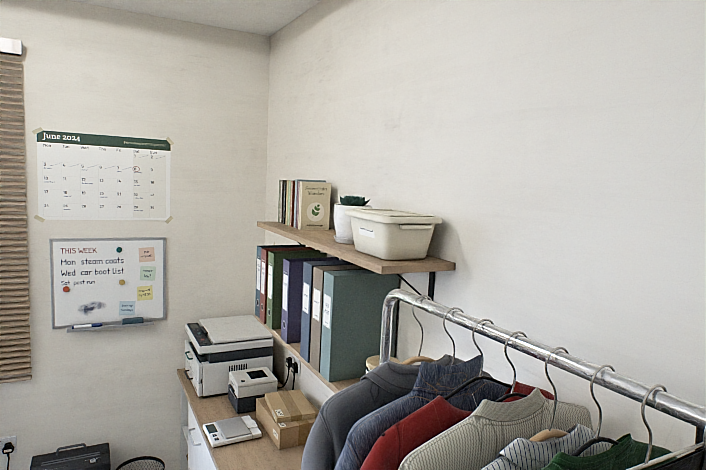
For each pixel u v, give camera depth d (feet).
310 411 6.896
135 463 9.036
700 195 2.722
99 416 8.648
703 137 2.705
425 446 2.496
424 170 4.967
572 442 2.558
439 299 4.783
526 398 2.780
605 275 3.233
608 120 3.198
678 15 2.810
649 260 2.976
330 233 6.301
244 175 9.240
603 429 3.262
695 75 2.736
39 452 8.295
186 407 9.160
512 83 3.919
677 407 1.962
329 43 6.880
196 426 7.409
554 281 3.590
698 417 1.894
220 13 7.920
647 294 2.990
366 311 5.221
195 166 8.820
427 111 4.909
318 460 3.147
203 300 9.203
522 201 3.845
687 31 2.769
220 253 9.230
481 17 4.216
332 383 5.123
